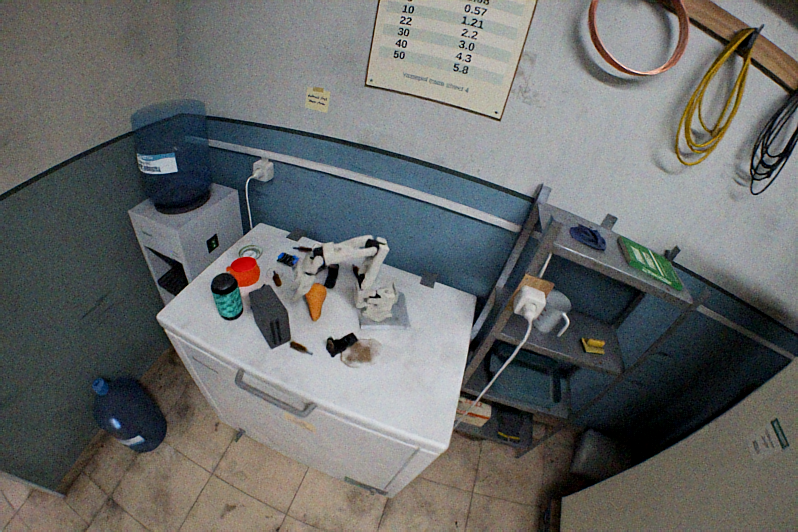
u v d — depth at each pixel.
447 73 0.768
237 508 1.075
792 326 0.758
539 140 0.812
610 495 0.851
